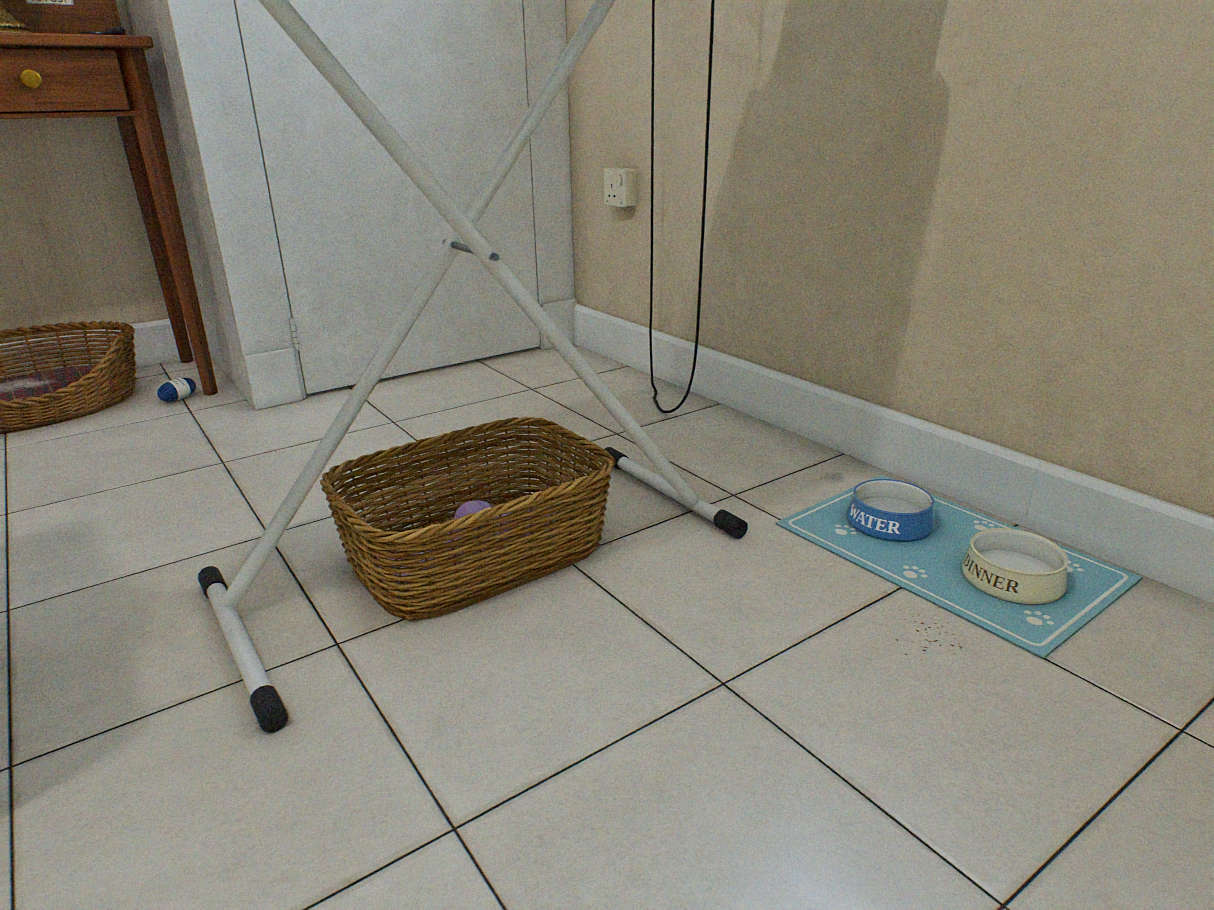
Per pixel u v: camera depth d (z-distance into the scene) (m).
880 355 1.448
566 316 2.240
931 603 1.095
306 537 1.290
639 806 0.789
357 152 1.785
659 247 1.890
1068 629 1.030
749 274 1.669
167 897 0.706
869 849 0.740
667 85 1.730
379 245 1.883
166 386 1.871
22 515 1.376
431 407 1.830
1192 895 0.692
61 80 1.571
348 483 1.204
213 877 0.724
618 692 0.941
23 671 0.994
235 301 1.740
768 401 1.694
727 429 1.680
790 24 1.430
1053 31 1.083
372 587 1.107
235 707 0.928
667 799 0.796
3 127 1.845
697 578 1.161
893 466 1.467
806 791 0.803
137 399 1.914
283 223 1.745
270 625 1.074
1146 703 0.909
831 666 0.977
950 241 1.282
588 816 0.779
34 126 1.876
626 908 0.690
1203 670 0.959
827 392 1.559
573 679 0.964
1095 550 1.198
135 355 1.944
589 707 0.919
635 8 1.752
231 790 0.816
